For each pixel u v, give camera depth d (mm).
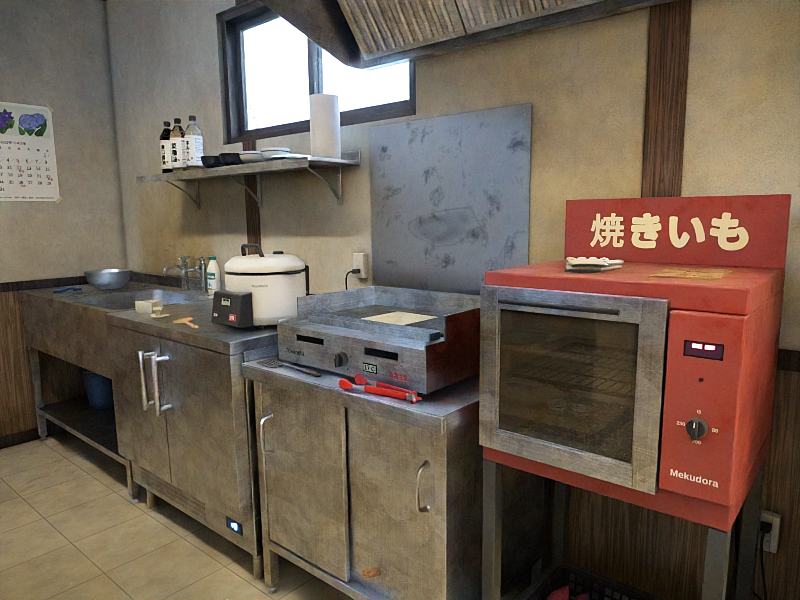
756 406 1171
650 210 1483
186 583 1977
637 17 1501
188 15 2823
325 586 1955
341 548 1647
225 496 1902
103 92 3401
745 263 1359
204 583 1976
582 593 1613
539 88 1701
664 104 1483
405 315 1831
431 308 1919
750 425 1133
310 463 1689
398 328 1616
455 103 1896
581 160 1647
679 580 1617
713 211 1389
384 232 2161
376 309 1964
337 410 1581
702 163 1447
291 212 2505
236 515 1872
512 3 1625
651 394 1095
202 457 1968
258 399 1814
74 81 3275
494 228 1853
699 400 1043
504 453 1356
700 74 1424
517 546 1683
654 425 1099
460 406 1363
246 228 2733
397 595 1552
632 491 1166
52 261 3275
